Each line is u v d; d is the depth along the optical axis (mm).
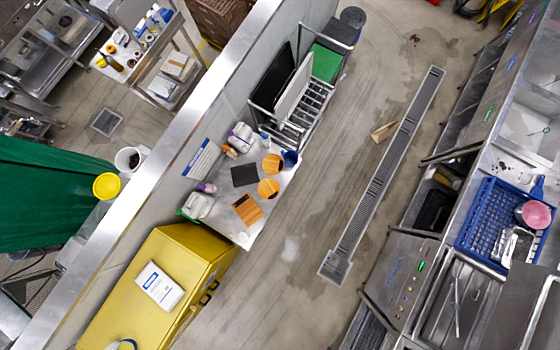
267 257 2366
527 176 1585
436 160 2211
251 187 1633
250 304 2288
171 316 1141
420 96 2670
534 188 1561
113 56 1843
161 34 1798
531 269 965
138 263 1187
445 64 2738
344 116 2633
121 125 2639
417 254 1706
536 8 1981
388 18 2858
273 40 1400
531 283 938
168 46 2817
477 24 2831
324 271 2343
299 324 2251
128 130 2628
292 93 1691
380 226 2410
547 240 1497
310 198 2470
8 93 2697
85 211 1810
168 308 1119
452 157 2001
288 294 2301
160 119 2648
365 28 2836
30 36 2459
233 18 2200
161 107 2260
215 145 1430
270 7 1210
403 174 2506
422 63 2743
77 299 973
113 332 1130
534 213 1506
